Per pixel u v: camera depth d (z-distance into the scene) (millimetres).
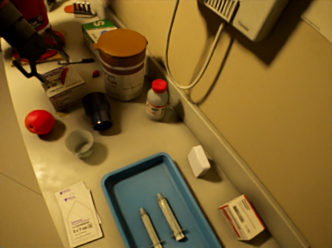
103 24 685
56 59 656
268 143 386
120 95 585
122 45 472
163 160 521
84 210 432
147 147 547
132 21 632
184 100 548
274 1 220
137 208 457
